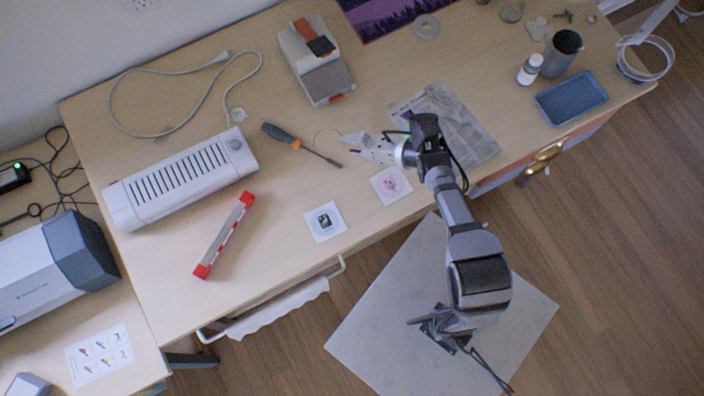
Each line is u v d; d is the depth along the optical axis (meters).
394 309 1.197
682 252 2.145
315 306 2.087
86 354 1.285
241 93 1.378
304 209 1.286
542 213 2.194
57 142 1.448
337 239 1.264
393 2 1.456
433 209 1.979
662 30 2.445
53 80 1.310
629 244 2.155
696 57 2.404
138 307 1.318
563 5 1.452
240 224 1.275
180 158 1.251
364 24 1.436
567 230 2.173
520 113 1.358
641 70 1.393
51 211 1.391
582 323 2.064
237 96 1.375
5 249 1.209
